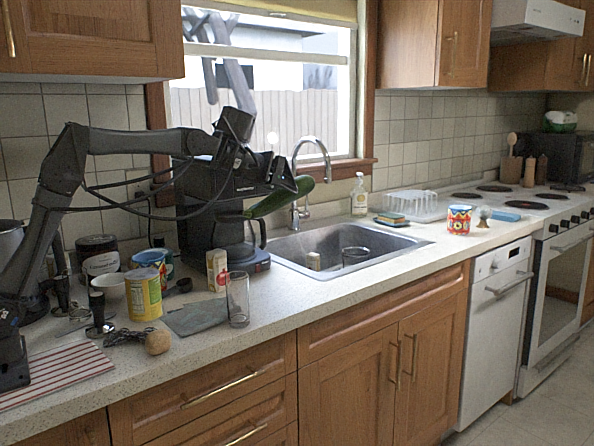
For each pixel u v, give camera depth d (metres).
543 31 1.976
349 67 1.893
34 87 1.141
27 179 1.167
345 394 1.262
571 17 2.022
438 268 1.374
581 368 2.349
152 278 0.978
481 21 1.822
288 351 1.086
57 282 1.006
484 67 1.893
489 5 1.835
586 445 1.820
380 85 1.922
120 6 0.949
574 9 2.028
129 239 1.367
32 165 1.168
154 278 0.982
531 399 2.108
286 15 1.607
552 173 2.603
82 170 0.786
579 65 2.517
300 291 1.139
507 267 1.766
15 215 1.164
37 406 0.710
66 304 1.030
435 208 1.956
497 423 1.953
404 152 2.151
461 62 1.790
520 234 1.707
